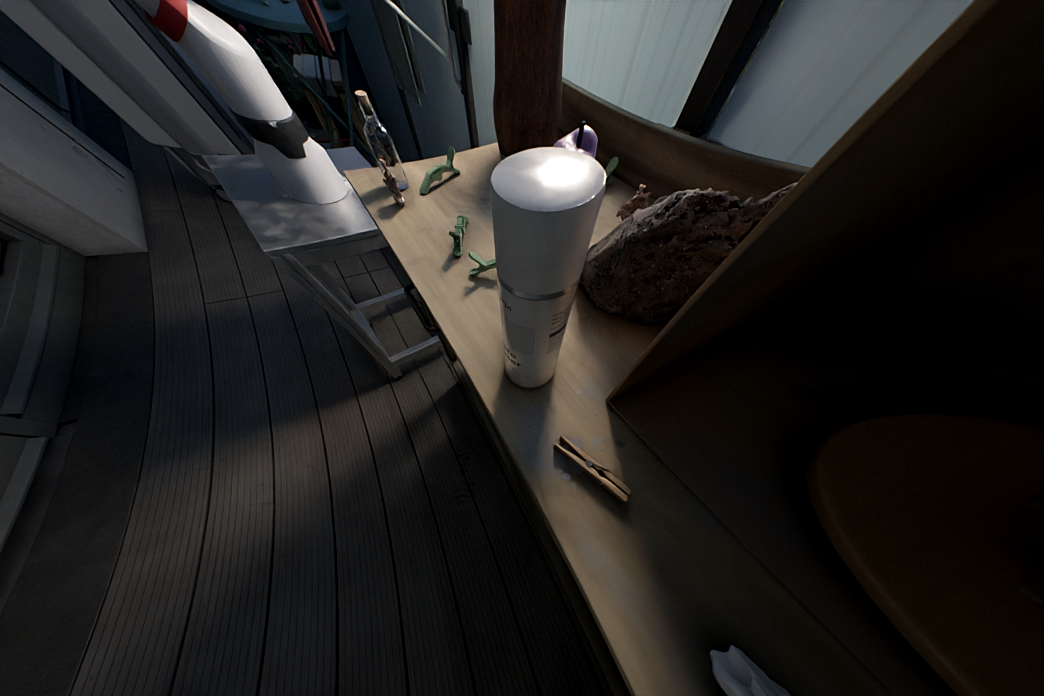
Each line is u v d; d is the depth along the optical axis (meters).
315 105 2.028
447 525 0.952
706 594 0.204
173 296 1.558
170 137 1.723
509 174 0.141
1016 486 0.227
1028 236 0.297
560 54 0.476
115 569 0.967
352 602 0.873
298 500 1.019
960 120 0.135
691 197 0.248
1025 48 0.114
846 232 0.193
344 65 1.659
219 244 1.798
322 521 0.980
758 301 0.243
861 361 0.302
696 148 0.434
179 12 0.624
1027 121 0.184
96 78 1.594
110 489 1.080
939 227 0.317
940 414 0.251
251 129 0.729
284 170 0.782
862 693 0.192
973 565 0.203
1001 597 0.197
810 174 0.108
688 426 0.262
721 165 0.418
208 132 1.704
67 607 0.937
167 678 0.848
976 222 0.306
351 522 0.972
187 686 0.837
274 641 0.854
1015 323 0.317
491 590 0.867
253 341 1.411
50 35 1.522
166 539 0.993
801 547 0.218
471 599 0.860
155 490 1.068
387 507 0.989
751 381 0.290
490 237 0.457
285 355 1.366
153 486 1.075
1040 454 0.238
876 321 0.329
